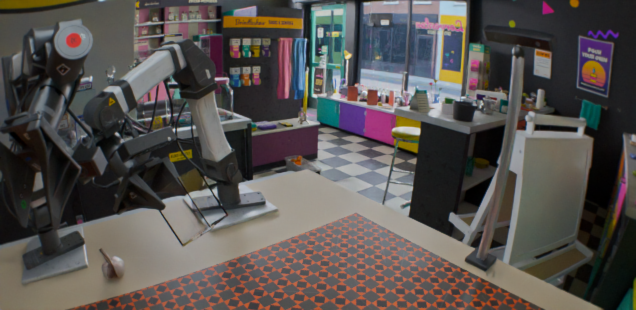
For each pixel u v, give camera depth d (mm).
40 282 523
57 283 538
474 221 1491
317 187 1091
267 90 3826
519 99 579
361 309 582
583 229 2456
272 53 3716
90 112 521
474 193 2751
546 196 1251
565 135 1248
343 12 5799
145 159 572
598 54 2591
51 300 485
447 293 616
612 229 1348
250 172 1736
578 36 2749
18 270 536
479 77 3748
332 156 4180
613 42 2414
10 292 469
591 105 2793
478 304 577
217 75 3757
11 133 276
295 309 579
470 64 3802
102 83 1641
